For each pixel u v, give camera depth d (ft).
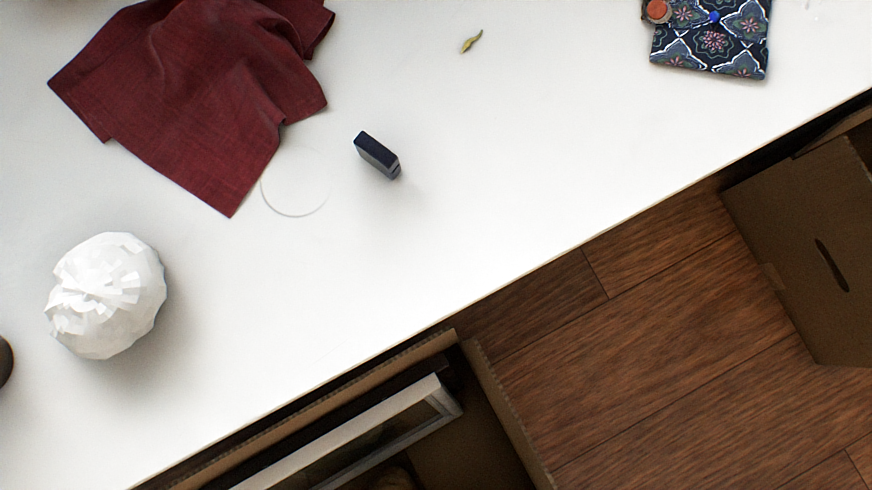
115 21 2.446
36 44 2.465
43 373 2.257
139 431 2.225
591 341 4.681
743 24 2.461
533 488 4.476
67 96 2.426
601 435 4.570
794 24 2.496
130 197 2.365
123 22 2.456
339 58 2.462
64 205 2.359
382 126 2.417
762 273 4.773
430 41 2.476
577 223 2.358
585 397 4.614
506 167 2.393
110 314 2.087
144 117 2.397
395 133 2.413
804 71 2.464
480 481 4.482
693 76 2.458
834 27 2.495
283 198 2.368
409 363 3.400
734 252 4.799
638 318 4.712
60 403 2.240
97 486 2.194
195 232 2.345
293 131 2.412
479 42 2.477
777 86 2.453
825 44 2.483
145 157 2.386
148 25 2.475
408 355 3.165
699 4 2.475
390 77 2.450
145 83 2.412
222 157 2.377
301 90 2.422
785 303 4.672
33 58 2.455
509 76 2.454
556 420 4.586
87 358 2.266
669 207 4.854
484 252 2.338
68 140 2.401
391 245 2.340
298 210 2.361
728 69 2.433
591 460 4.541
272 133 2.387
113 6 2.493
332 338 2.283
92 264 2.119
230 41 2.419
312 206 2.363
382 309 2.301
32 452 2.211
